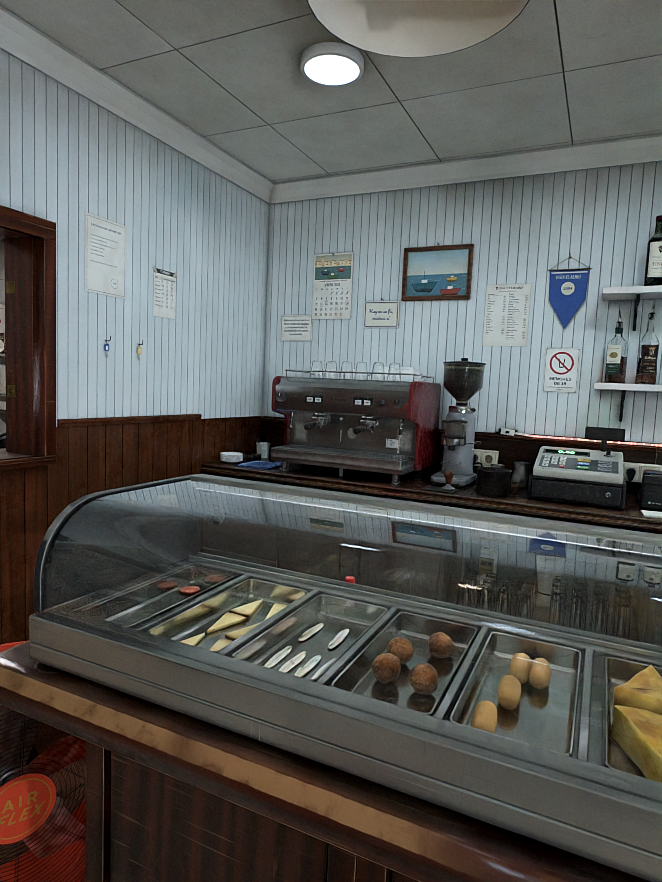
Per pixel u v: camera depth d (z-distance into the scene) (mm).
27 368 2046
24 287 2025
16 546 2038
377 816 576
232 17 1772
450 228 2884
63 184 2091
